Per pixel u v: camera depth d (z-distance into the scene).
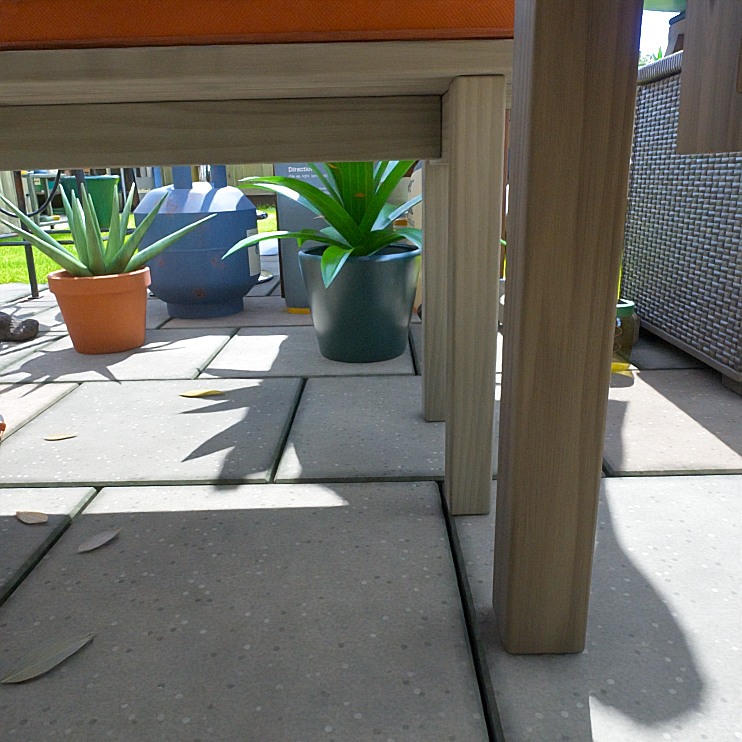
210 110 0.661
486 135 0.546
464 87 0.534
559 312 0.387
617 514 0.653
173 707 0.428
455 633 0.491
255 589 0.549
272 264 2.563
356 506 0.683
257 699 0.433
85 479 0.757
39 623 0.512
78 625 0.509
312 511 0.675
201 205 1.493
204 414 0.956
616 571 0.560
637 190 1.293
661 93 1.174
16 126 0.662
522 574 0.442
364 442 0.844
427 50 0.513
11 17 0.508
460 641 0.482
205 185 1.554
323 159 0.679
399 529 0.637
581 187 0.365
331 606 0.525
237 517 0.666
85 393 1.064
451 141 0.566
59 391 1.080
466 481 0.644
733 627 0.488
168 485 0.748
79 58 0.509
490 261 0.578
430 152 0.679
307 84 0.567
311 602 0.531
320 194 1.049
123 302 1.280
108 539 0.623
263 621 0.509
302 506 0.685
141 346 1.357
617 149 0.358
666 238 1.169
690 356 1.190
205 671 0.459
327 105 0.663
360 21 0.508
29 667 0.462
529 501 0.425
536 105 0.352
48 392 1.077
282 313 1.645
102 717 0.421
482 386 0.614
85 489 0.734
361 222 1.170
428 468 0.765
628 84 0.348
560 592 0.446
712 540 0.603
